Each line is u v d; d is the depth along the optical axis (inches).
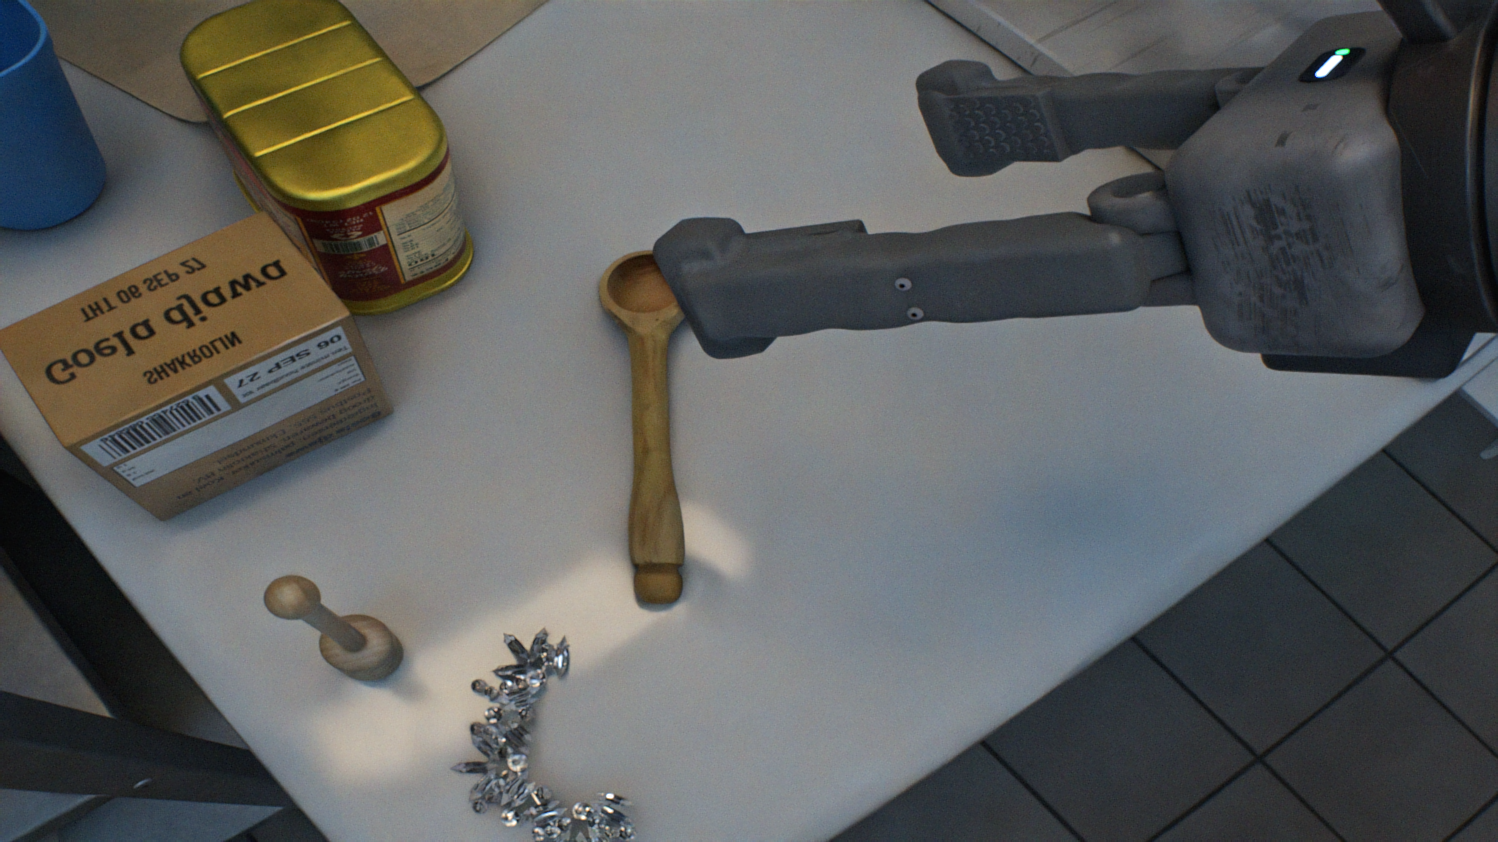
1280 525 15.90
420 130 14.29
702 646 15.07
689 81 18.50
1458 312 7.41
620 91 18.44
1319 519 49.97
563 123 18.22
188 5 19.34
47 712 20.53
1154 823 45.23
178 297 13.40
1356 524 49.82
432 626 15.25
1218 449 15.92
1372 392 16.20
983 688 14.75
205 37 14.98
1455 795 45.07
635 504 15.26
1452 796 45.06
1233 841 44.80
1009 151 12.04
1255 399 16.20
